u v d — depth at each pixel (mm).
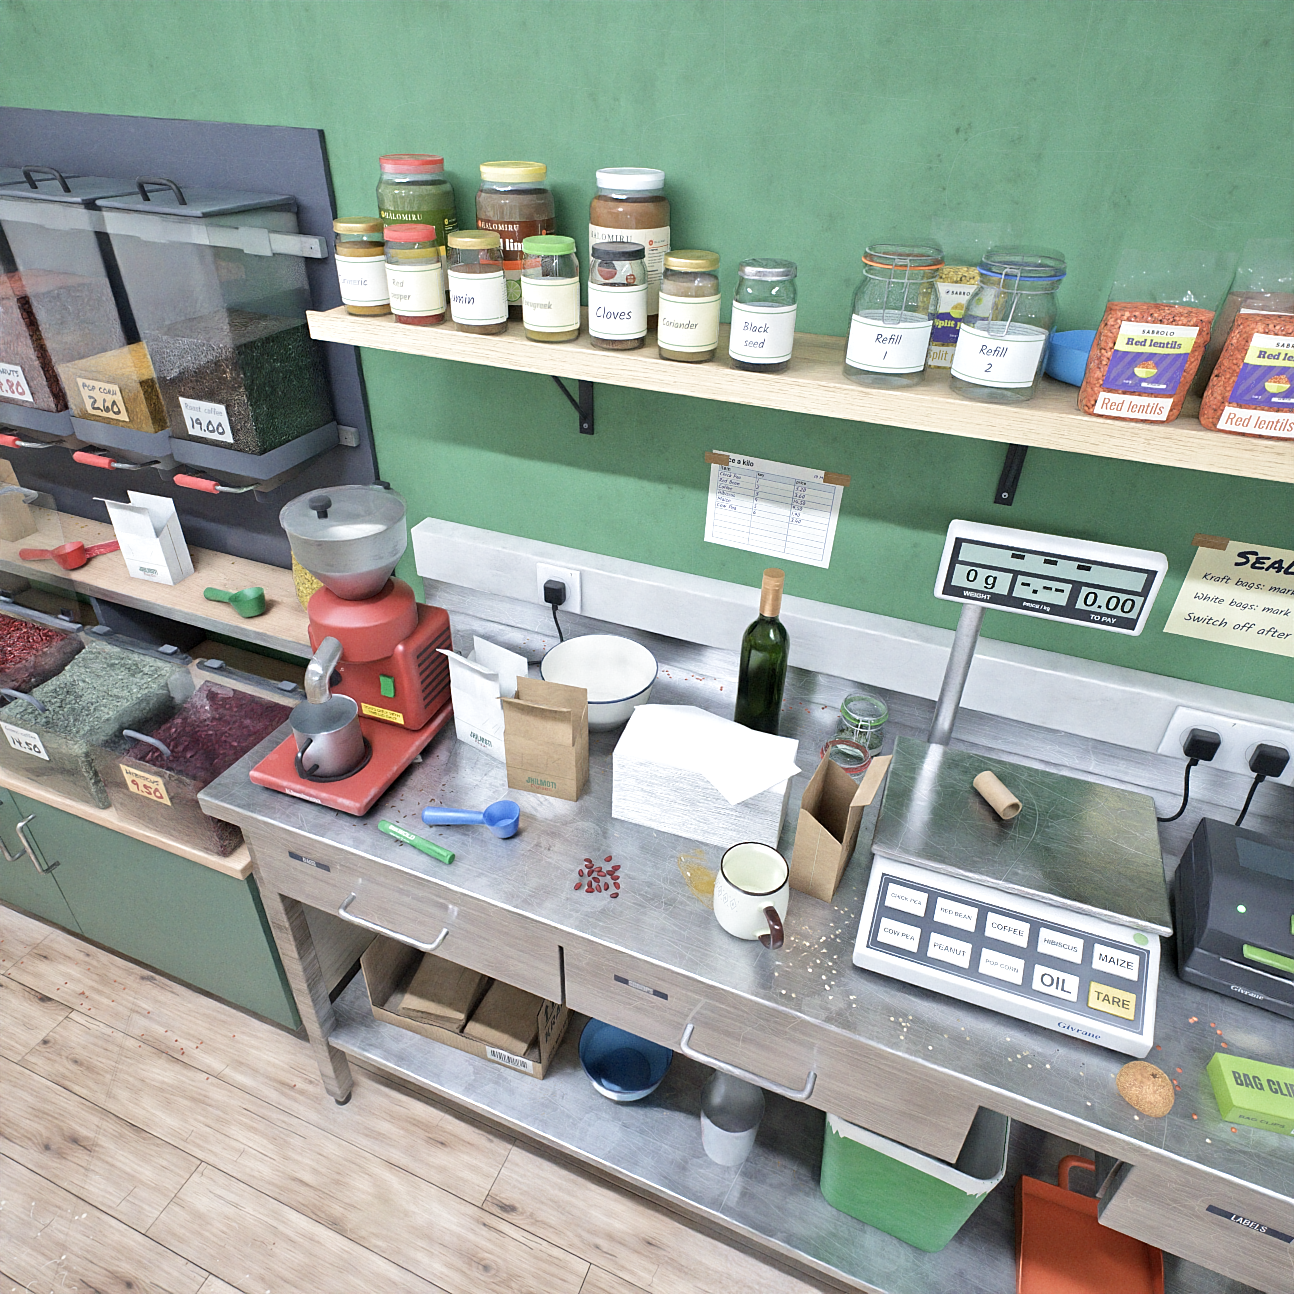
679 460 1410
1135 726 1276
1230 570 1176
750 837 1218
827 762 1184
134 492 1803
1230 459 894
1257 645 1212
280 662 2080
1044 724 1330
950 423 981
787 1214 1441
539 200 1178
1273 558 1149
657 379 1089
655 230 1147
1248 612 1195
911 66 1032
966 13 989
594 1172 1717
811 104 1090
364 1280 1564
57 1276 1567
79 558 1863
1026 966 1021
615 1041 1667
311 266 1474
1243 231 993
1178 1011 1044
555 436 1477
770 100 1105
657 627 1522
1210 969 1044
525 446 1511
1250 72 926
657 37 1118
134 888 1794
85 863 1824
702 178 1181
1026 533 1099
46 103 1533
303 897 1362
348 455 1657
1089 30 957
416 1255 1597
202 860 1592
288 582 1847
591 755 1401
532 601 1604
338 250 1214
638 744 1232
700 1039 1141
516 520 1601
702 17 1088
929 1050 996
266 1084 1852
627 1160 1506
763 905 1069
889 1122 1074
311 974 1582
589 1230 1634
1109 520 1203
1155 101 965
